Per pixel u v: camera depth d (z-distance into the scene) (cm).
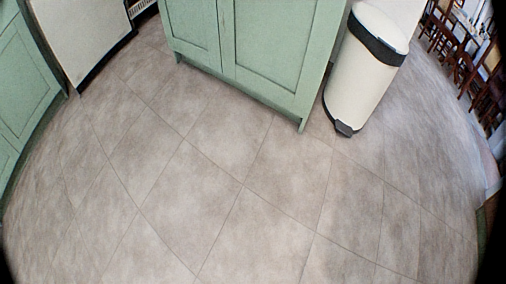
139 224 47.2
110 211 47.7
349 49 50.9
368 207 50.1
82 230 41.0
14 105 33.7
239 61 60.8
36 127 55.7
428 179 51.4
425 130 67.9
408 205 47.3
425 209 44.2
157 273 39.8
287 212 51.8
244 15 47.5
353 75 52.0
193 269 42.0
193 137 66.1
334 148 63.8
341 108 62.7
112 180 54.1
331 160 61.1
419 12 38.3
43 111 58.3
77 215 43.4
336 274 39.9
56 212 40.7
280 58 50.0
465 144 58.8
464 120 73.6
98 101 76.7
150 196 52.8
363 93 51.7
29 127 47.6
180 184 56.0
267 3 41.2
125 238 43.8
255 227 49.5
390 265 37.1
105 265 37.1
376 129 68.6
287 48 46.4
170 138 65.6
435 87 94.6
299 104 55.5
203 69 86.0
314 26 37.0
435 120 72.4
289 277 41.1
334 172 58.4
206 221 50.1
